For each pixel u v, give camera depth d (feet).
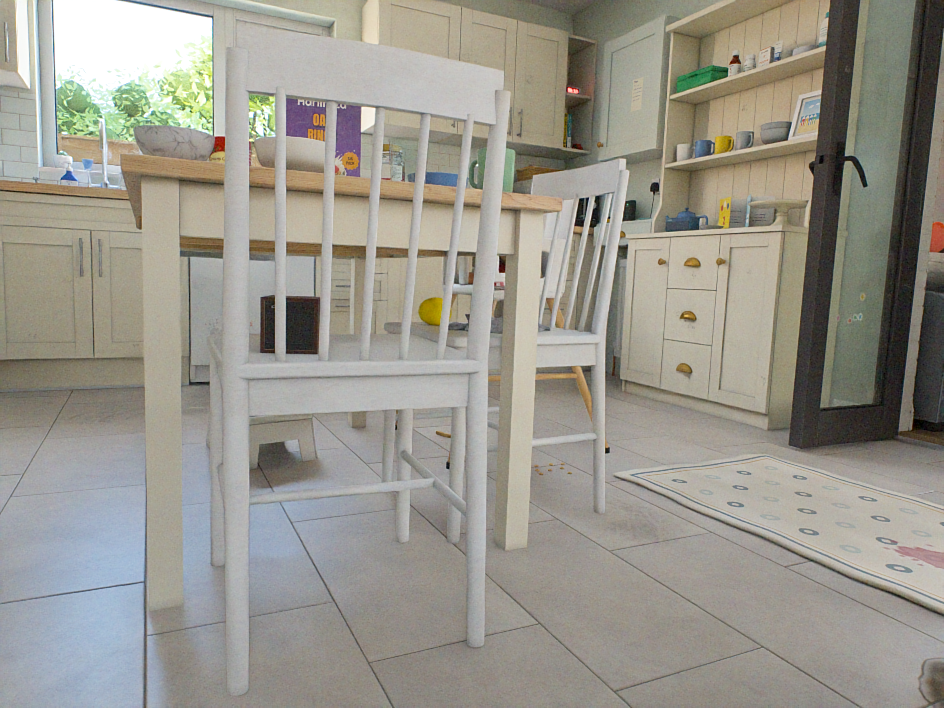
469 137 3.057
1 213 9.130
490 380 6.892
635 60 12.012
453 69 2.972
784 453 7.683
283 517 5.119
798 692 3.145
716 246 9.524
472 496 3.389
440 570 4.300
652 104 11.589
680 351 10.200
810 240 7.600
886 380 8.352
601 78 14.001
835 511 5.676
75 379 9.915
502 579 4.206
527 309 4.493
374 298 11.577
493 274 3.286
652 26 11.560
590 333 5.315
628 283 11.280
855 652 3.511
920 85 7.936
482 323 3.318
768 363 8.754
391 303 11.785
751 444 8.061
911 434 8.972
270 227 3.755
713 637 3.608
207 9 12.102
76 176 11.088
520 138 13.436
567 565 4.448
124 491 5.565
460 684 3.109
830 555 4.699
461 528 5.028
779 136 9.445
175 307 3.538
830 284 7.642
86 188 9.453
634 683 3.167
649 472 6.584
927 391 9.092
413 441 7.591
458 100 3.001
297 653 3.309
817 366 7.711
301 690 3.019
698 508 5.579
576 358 5.160
